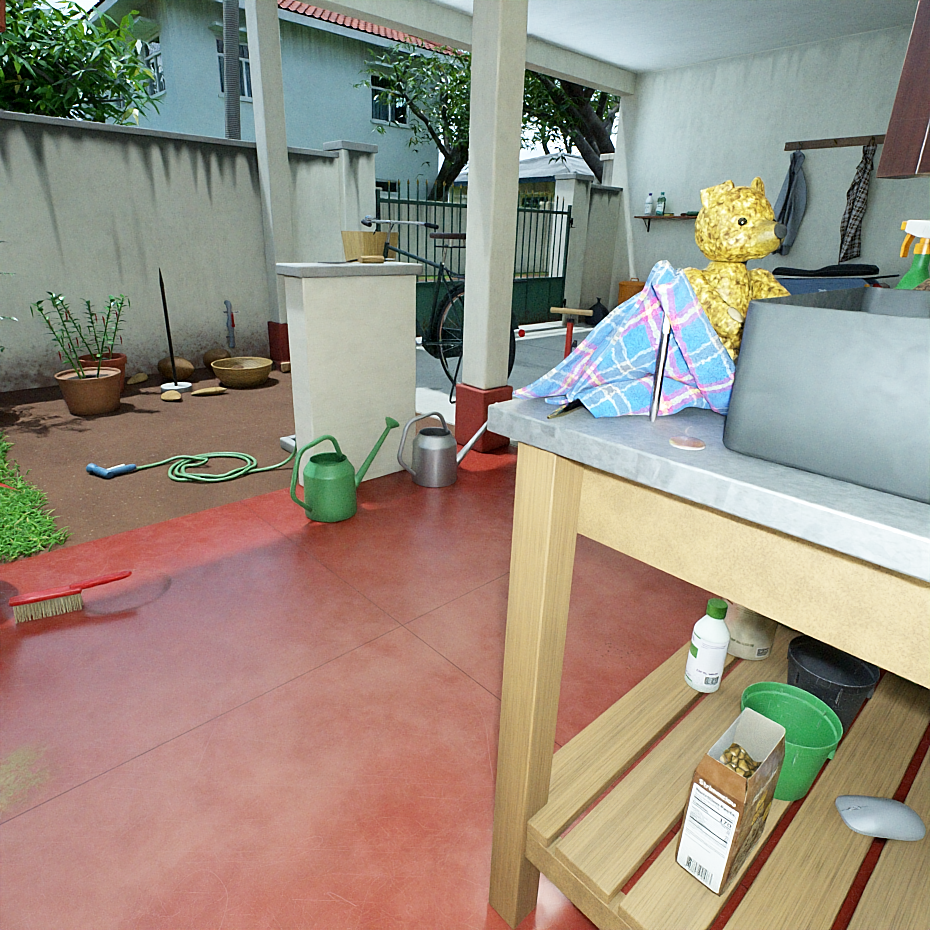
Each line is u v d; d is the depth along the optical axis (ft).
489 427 2.190
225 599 5.518
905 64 2.270
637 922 2.333
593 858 2.563
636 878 3.212
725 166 20.505
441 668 4.721
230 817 3.481
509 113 7.951
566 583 2.362
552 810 2.772
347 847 3.331
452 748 3.991
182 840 3.343
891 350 1.408
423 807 3.575
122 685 4.454
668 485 1.699
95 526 6.779
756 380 1.649
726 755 2.604
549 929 2.965
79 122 11.574
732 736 2.646
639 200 23.041
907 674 1.578
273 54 13.086
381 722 4.185
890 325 1.398
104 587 5.647
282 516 7.140
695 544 1.952
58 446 9.165
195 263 13.748
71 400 10.580
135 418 10.592
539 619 2.317
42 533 6.513
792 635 4.058
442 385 13.499
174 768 3.785
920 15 2.205
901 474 1.447
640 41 18.397
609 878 2.485
